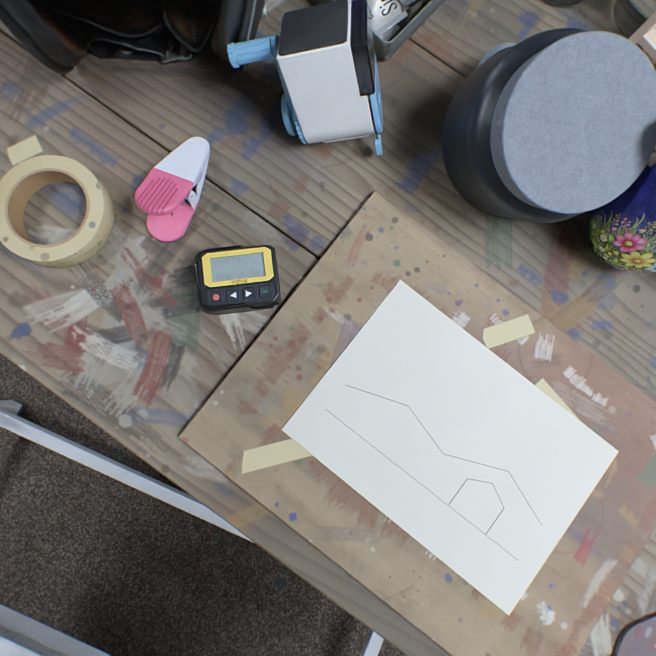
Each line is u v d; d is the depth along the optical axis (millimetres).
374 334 444
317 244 464
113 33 444
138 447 430
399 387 439
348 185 473
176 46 478
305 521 420
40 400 1150
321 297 448
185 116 474
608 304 470
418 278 455
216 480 429
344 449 429
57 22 402
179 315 448
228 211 464
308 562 424
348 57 368
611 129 360
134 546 1116
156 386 438
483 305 454
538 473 435
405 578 418
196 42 460
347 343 443
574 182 369
